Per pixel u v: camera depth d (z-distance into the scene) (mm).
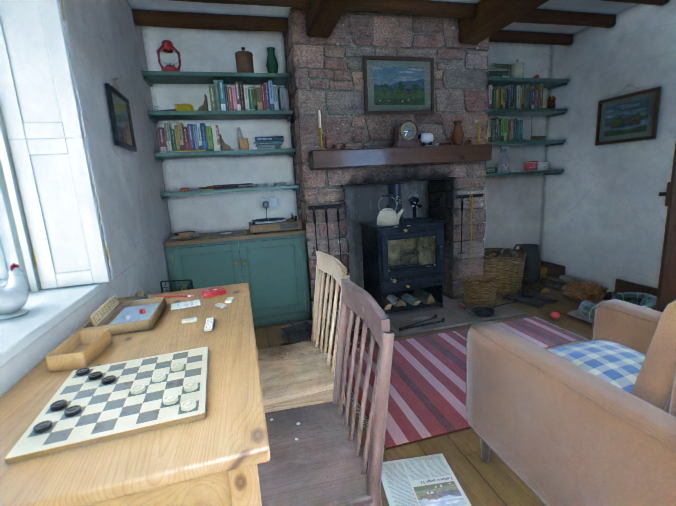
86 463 611
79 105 1364
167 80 2845
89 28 1700
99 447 648
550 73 3847
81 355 942
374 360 2416
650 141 2993
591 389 973
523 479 1219
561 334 2638
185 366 898
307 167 2906
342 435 1061
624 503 872
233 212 3246
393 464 1530
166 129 2817
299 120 2825
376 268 3080
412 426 1755
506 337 1302
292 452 1006
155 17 2622
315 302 1661
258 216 3309
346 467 942
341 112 2905
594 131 3446
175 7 2591
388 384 811
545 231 4125
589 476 963
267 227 2951
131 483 571
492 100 3510
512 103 3545
